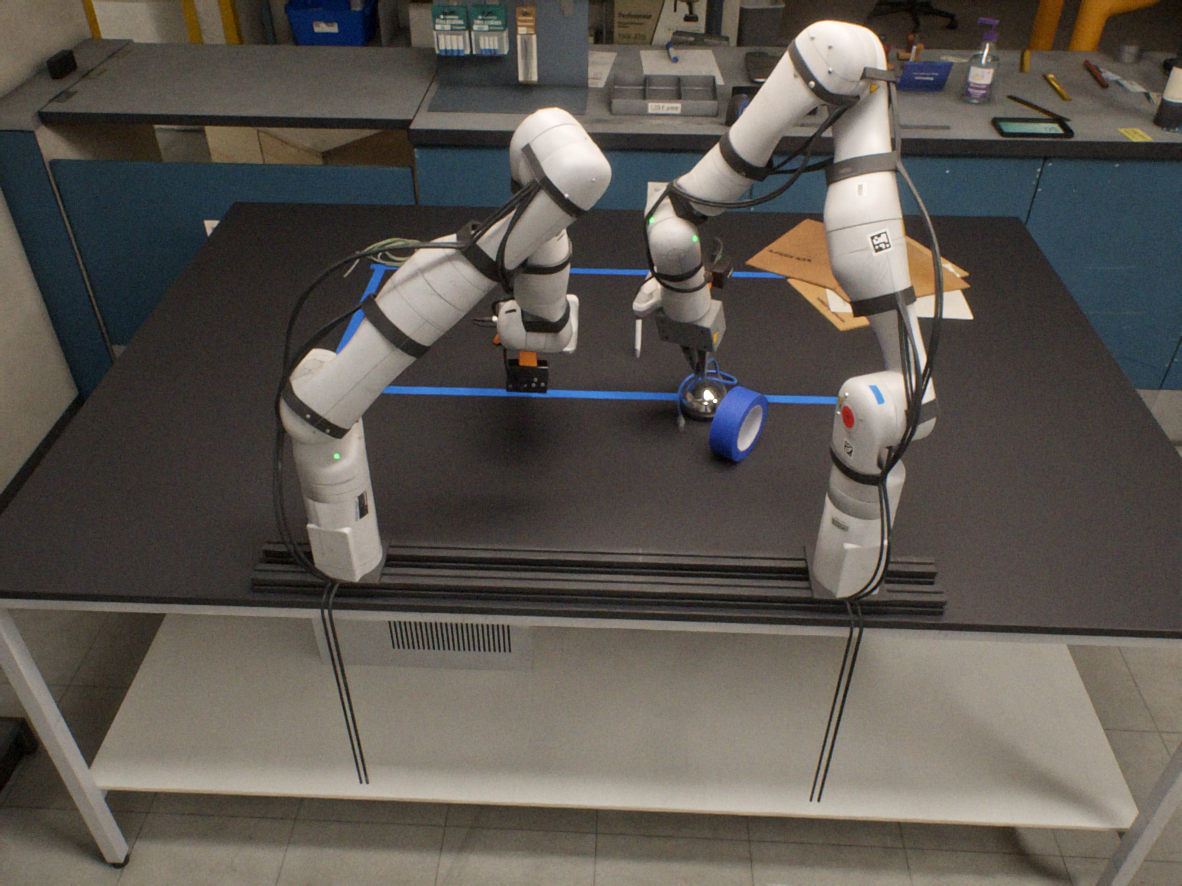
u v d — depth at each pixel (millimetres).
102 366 2983
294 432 1237
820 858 1950
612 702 1961
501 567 1472
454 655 1999
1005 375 1880
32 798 2053
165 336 1987
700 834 1989
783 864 1940
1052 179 2486
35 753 2136
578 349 1951
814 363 1912
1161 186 2483
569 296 1567
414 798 1799
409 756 1865
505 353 1521
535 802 1791
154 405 1805
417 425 1758
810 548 1465
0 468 2682
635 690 1983
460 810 2030
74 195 2664
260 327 2014
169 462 1678
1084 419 1772
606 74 2787
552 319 1352
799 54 1182
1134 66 2836
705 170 1323
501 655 1993
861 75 1177
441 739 1894
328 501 1328
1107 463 1676
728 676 2011
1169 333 2733
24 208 2679
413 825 2004
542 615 1430
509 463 1676
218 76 2772
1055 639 1427
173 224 2701
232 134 3817
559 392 1837
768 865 1938
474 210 2437
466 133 2470
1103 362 1914
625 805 1786
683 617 1419
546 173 1100
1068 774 1836
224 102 2612
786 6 6647
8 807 2037
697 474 1653
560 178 1097
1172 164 2448
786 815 1779
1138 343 2756
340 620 1950
